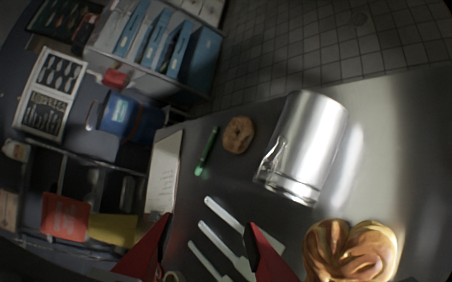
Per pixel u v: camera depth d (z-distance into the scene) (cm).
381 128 28.9
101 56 180.8
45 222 85.8
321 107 28.7
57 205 88.0
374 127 29.9
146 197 85.3
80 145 206.6
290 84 165.1
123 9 230.2
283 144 29.7
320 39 151.5
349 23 132.3
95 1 213.0
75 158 202.3
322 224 29.0
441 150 20.2
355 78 122.6
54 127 165.8
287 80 168.6
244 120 50.8
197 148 67.1
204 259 49.6
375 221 24.8
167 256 63.6
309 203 28.8
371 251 21.2
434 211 19.0
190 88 227.8
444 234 16.6
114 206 223.7
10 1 112.4
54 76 165.3
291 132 29.8
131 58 243.3
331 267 24.9
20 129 155.4
